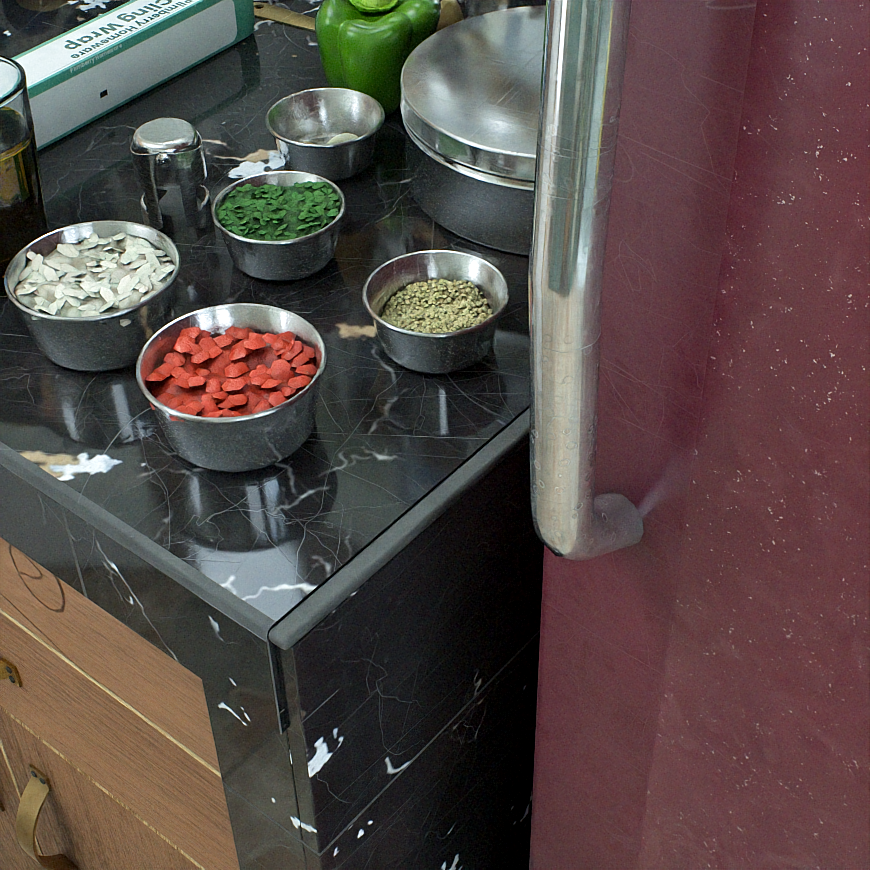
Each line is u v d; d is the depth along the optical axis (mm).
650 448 498
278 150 894
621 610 560
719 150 410
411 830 804
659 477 503
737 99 396
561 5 355
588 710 616
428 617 708
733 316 439
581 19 354
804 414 438
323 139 929
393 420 718
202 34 1011
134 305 721
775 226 409
